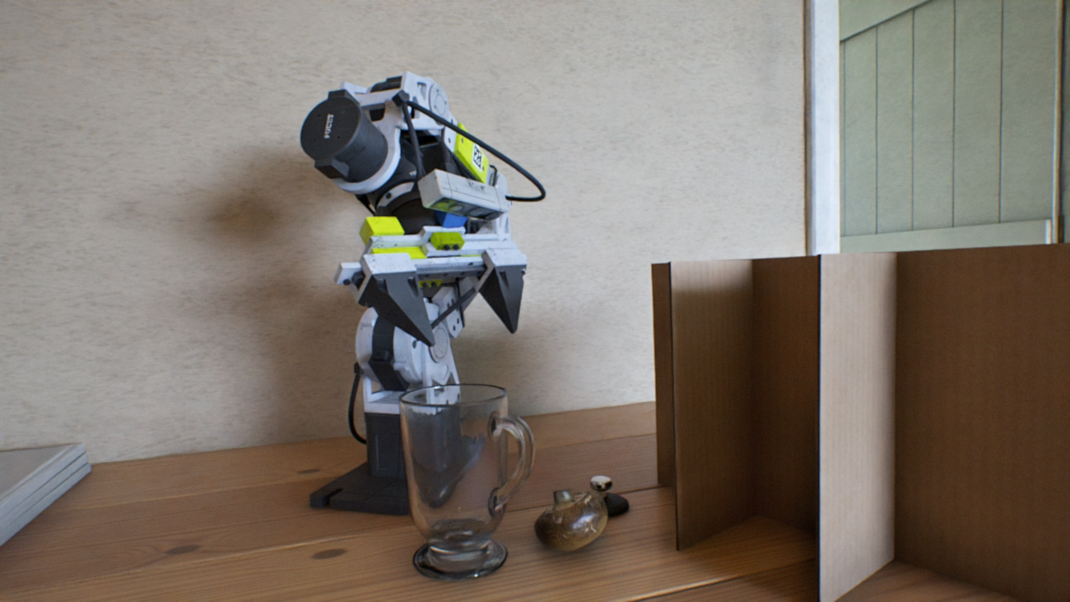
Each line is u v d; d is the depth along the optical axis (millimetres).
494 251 585
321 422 838
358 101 582
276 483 643
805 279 467
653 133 980
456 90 876
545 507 547
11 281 719
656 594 395
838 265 365
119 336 757
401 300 496
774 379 492
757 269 499
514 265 589
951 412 395
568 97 931
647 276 989
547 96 920
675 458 449
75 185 735
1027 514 366
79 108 732
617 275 971
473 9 878
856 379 385
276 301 812
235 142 788
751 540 466
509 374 922
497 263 574
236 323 798
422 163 612
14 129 713
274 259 809
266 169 801
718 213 1026
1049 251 350
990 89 1658
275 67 798
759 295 499
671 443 583
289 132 808
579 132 939
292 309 819
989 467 380
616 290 972
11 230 717
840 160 2139
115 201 748
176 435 782
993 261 371
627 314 980
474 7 878
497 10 889
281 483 639
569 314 948
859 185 2071
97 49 735
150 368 769
